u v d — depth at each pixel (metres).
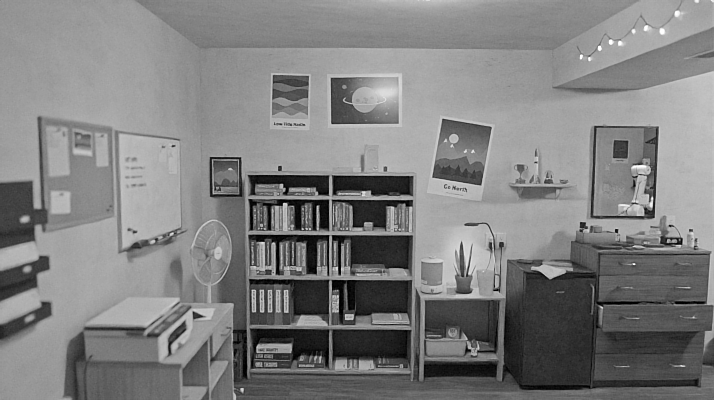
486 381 3.664
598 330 3.495
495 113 3.840
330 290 3.637
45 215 1.823
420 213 3.899
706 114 3.835
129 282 2.643
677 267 3.460
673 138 3.850
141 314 2.212
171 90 3.233
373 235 3.892
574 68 3.423
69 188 2.054
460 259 3.725
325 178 3.860
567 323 3.464
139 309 2.287
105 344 2.077
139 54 2.743
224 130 3.856
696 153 3.858
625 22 2.759
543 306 3.456
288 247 3.640
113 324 2.074
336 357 3.900
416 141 3.858
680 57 2.670
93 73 2.258
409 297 3.791
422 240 3.915
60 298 2.011
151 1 2.692
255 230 3.637
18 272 1.672
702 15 2.126
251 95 3.835
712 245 3.912
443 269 3.932
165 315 2.292
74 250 2.115
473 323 3.964
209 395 2.559
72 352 2.097
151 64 2.908
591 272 3.440
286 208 3.612
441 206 3.895
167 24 3.147
